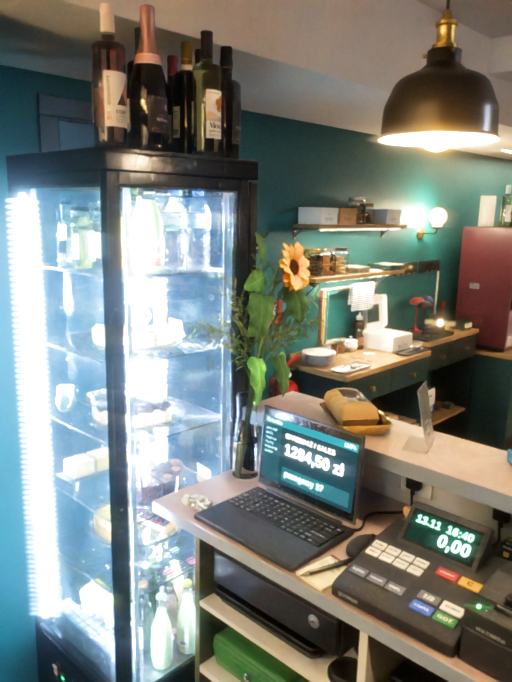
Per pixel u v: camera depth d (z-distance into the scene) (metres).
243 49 1.801
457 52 1.204
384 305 3.935
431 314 4.535
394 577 1.158
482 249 4.454
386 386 3.439
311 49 2.015
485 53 2.897
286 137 3.096
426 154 4.117
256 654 1.433
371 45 2.246
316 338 3.551
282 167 3.110
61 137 2.233
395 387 3.515
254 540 1.339
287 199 3.176
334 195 3.459
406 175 3.977
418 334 3.999
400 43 2.378
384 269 3.717
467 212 4.696
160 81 1.392
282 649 1.313
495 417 4.519
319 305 3.412
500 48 2.888
